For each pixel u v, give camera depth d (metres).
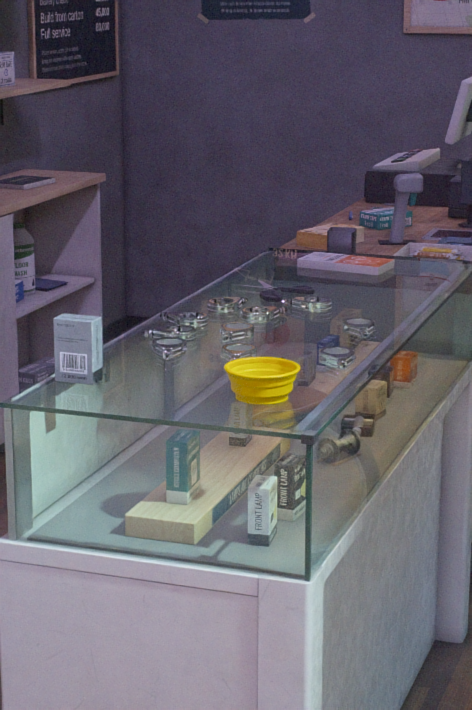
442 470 3.860
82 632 2.632
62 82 5.769
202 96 6.785
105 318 6.945
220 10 6.662
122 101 6.917
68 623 2.637
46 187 5.578
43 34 6.080
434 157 5.112
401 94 6.492
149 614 2.579
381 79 6.504
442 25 6.357
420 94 6.465
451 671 3.807
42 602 2.644
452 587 3.928
